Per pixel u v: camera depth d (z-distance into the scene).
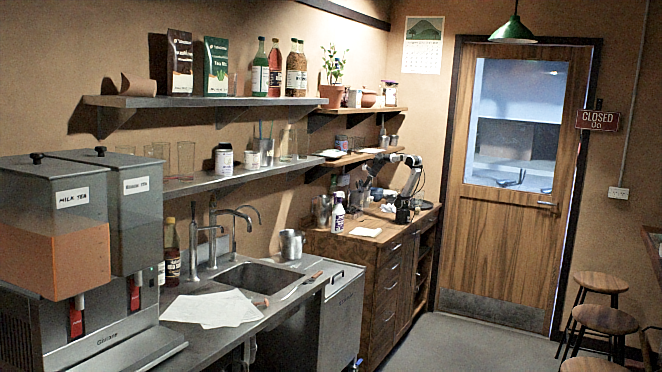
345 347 2.681
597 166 3.504
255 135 2.607
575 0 3.412
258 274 2.395
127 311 1.542
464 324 4.002
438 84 3.906
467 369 3.346
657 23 3.222
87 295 1.365
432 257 4.131
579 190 3.567
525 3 3.552
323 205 3.078
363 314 3.003
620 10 3.303
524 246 3.851
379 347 3.151
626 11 3.289
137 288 1.518
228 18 2.290
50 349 1.283
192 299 1.947
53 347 1.290
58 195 1.196
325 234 3.036
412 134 4.054
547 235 3.755
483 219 3.958
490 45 3.735
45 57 1.548
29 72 1.510
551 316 3.811
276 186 2.856
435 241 4.088
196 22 2.113
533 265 3.842
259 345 2.560
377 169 3.422
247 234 2.668
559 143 3.634
